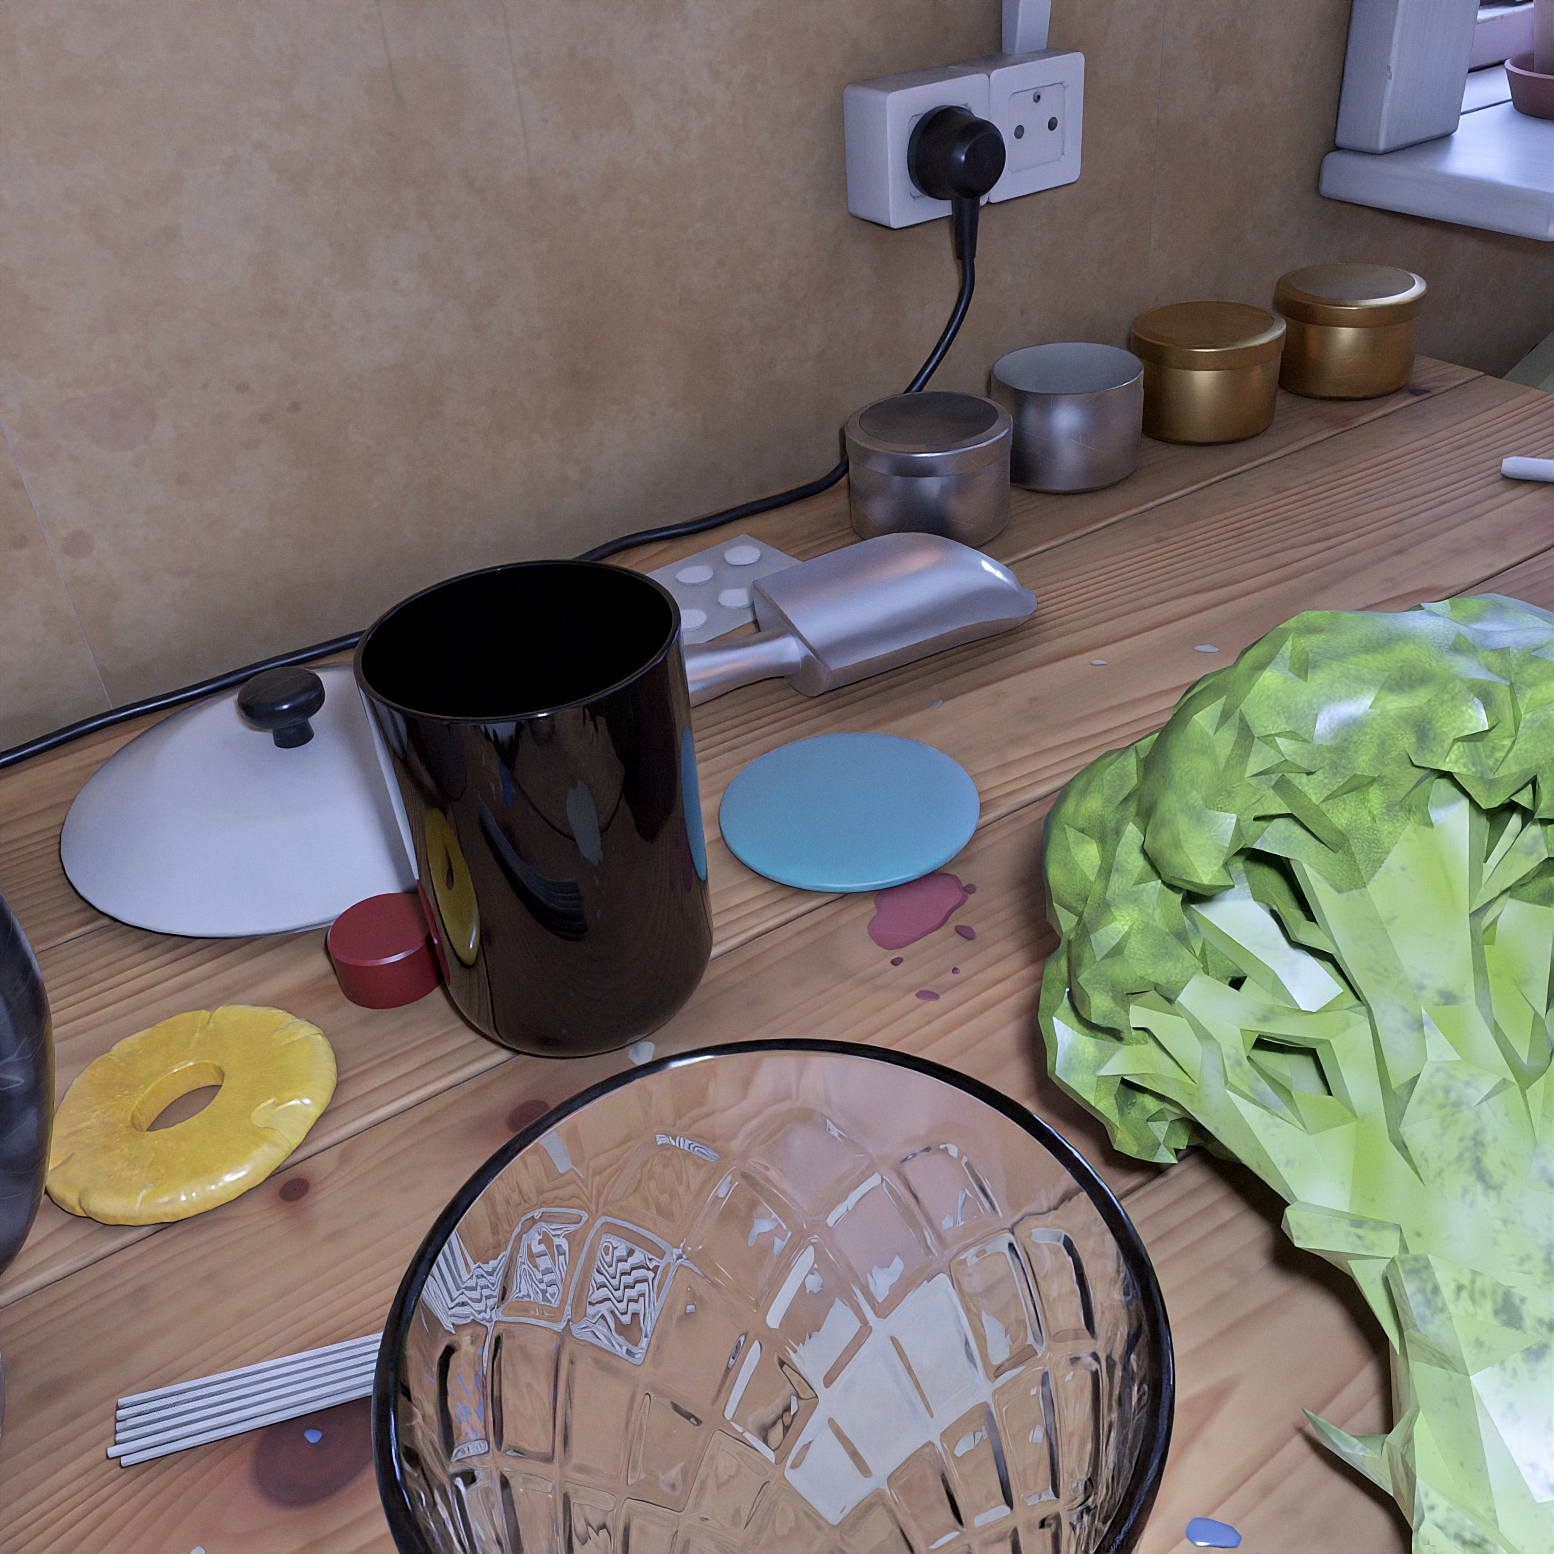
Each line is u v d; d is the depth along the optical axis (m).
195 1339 0.315
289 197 0.510
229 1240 0.336
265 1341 0.313
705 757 0.484
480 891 0.332
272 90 0.492
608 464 0.626
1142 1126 0.294
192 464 0.532
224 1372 0.299
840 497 0.644
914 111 0.596
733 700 0.512
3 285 0.474
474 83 0.527
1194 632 0.526
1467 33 0.756
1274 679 0.239
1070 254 0.716
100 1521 0.283
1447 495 0.600
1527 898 0.271
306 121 0.502
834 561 0.530
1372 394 0.684
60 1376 0.310
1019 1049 0.366
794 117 0.602
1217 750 0.245
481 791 0.314
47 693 0.539
